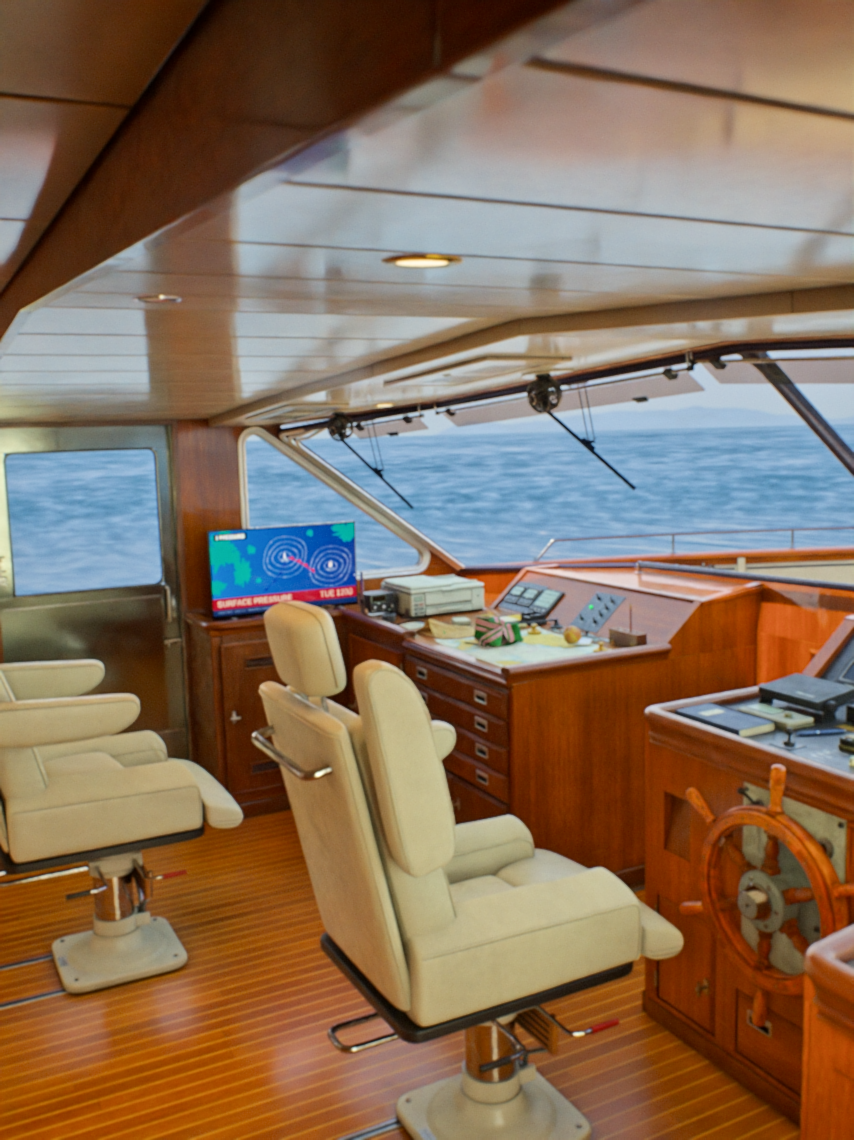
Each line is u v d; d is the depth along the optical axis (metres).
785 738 2.722
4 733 2.954
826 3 0.417
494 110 0.590
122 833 3.189
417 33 0.491
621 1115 2.622
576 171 0.761
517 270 1.420
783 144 0.673
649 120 0.613
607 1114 2.628
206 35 0.782
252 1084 2.795
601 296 1.841
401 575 5.477
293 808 2.466
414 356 2.976
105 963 3.371
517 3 0.415
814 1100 1.569
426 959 2.125
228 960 3.476
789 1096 2.583
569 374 3.420
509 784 3.690
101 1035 3.046
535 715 3.677
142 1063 2.902
